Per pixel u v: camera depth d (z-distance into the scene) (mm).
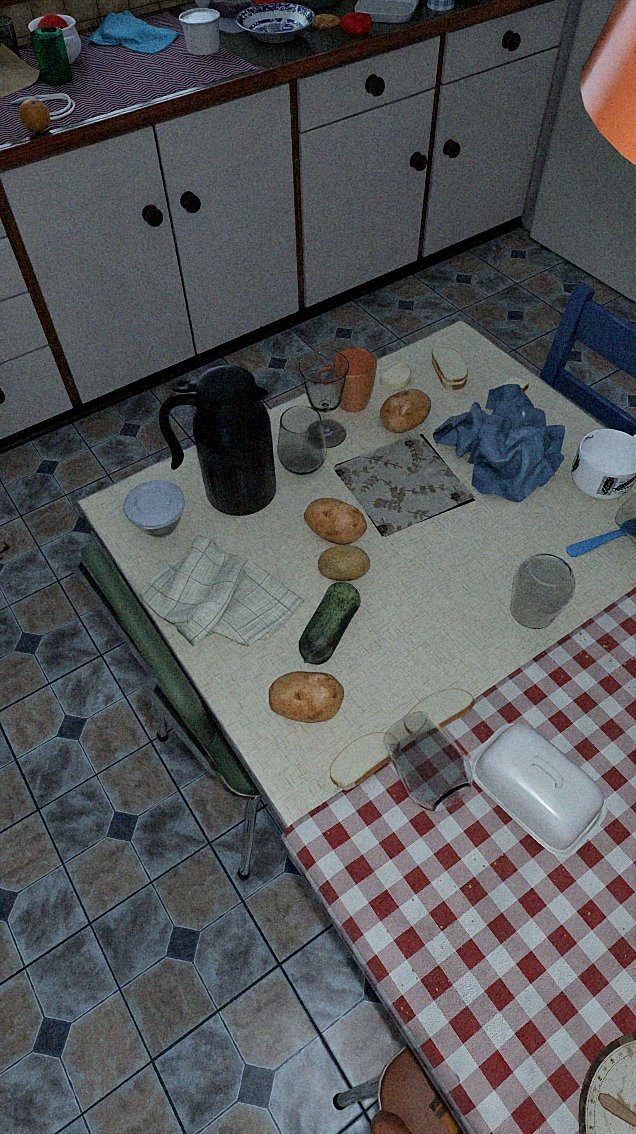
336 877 901
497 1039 803
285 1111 1374
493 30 2332
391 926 869
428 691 1053
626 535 1199
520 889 894
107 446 2418
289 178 2274
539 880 899
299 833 934
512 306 2809
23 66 2019
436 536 1218
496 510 1248
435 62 2291
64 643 1981
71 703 1876
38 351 2186
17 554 2163
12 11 2056
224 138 2066
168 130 1962
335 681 1015
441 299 2846
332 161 2322
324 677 1009
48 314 2144
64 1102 1390
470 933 867
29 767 1779
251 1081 1402
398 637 1107
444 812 950
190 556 1165
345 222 2518
